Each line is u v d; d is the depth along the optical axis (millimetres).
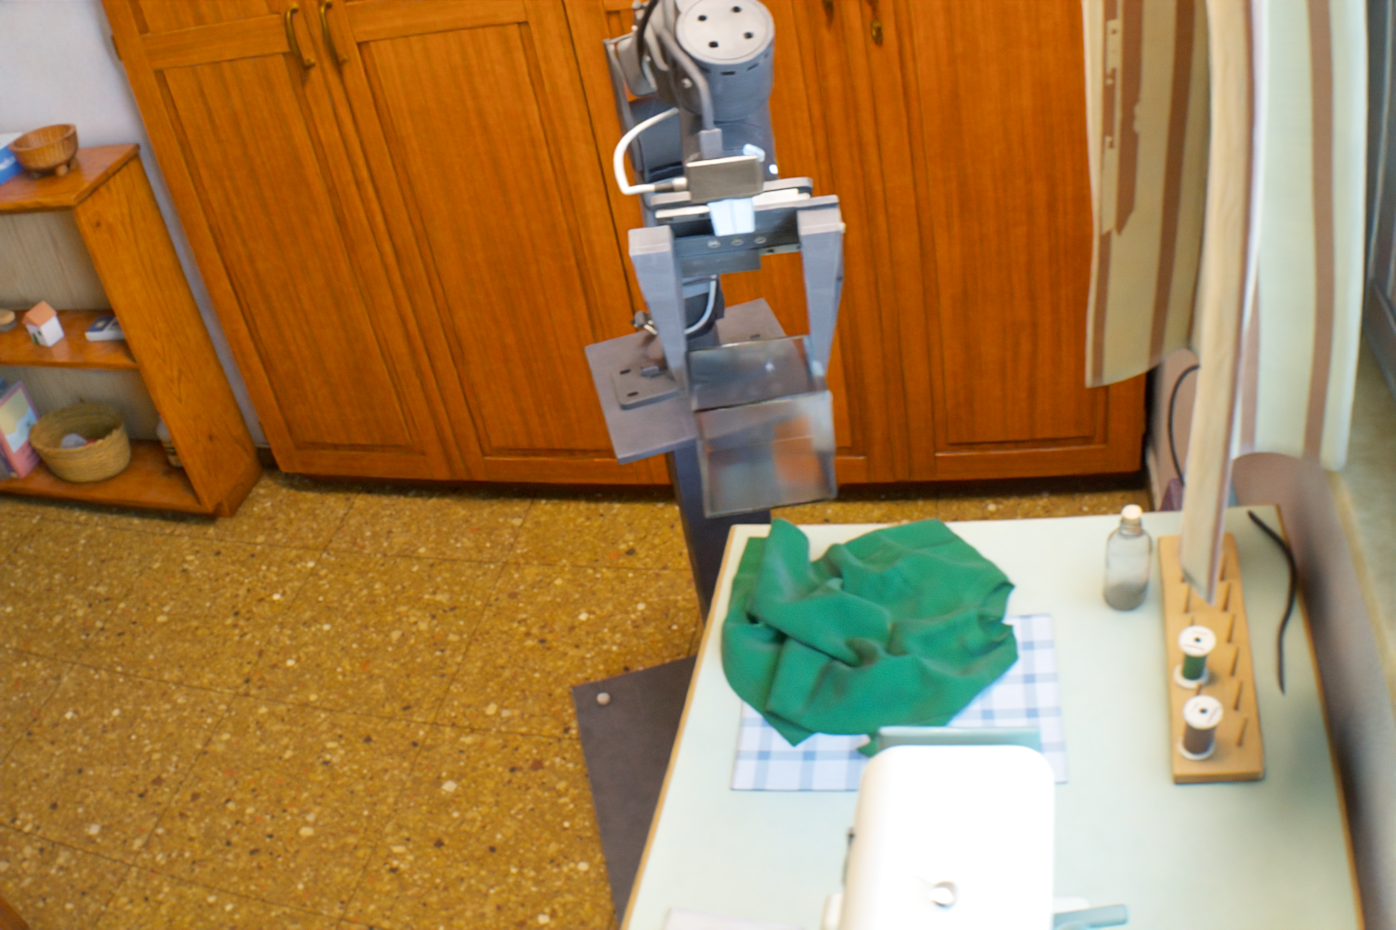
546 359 2183
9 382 2858
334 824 1744
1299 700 760
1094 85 834
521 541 2296
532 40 1914
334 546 2400
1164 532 966
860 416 2044
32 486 2681
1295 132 625
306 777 1846
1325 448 683
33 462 2762
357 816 1752
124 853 1742
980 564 991
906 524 1062
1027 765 515
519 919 1521
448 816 1721
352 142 2085
